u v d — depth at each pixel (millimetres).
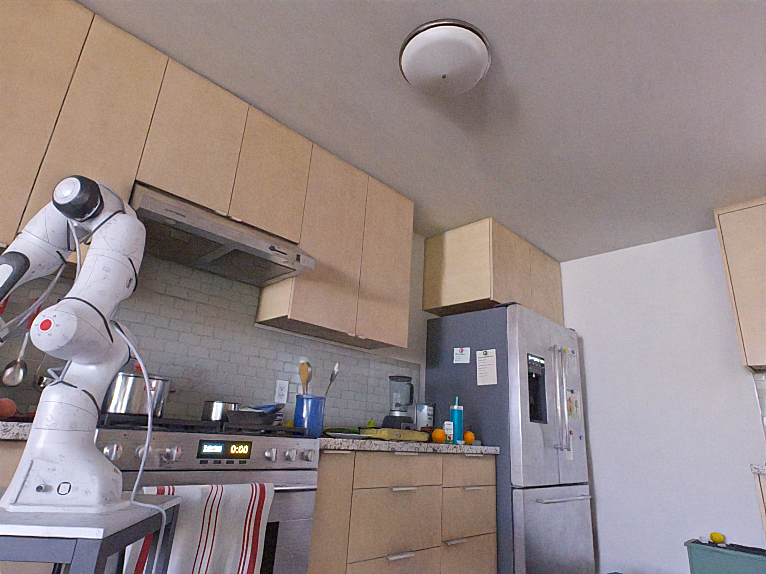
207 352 2128
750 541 2559
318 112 2219
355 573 1779
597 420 3304
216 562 1292
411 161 2566
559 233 3322
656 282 3274
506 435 2612
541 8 1618
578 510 2879
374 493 1922
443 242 3373
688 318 3071
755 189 2624
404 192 2898
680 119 2112
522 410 2611
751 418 2700
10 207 1436
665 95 1976
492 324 2883
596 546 3091
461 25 1680
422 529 2085
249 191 2082
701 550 2497
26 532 709
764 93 1931
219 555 1302
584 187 2714
